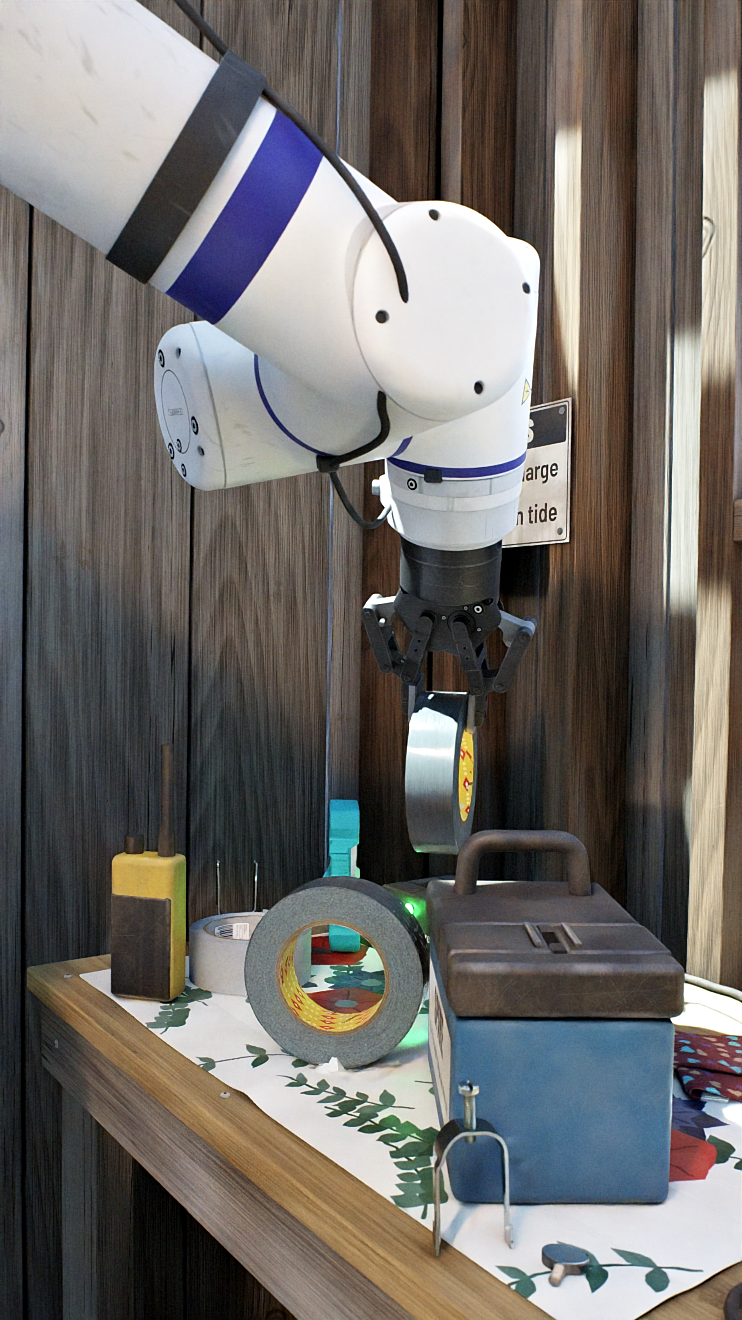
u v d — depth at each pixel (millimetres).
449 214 478
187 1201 726
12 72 411
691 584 1076
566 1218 550
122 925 880
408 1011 734
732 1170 604
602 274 1101
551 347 1236
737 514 929
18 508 1072
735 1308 465
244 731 1234
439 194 1380
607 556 1117
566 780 1098
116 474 1132
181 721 1186
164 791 880
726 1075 732
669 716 1099
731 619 936
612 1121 558
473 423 680
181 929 888
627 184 1121
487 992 553
